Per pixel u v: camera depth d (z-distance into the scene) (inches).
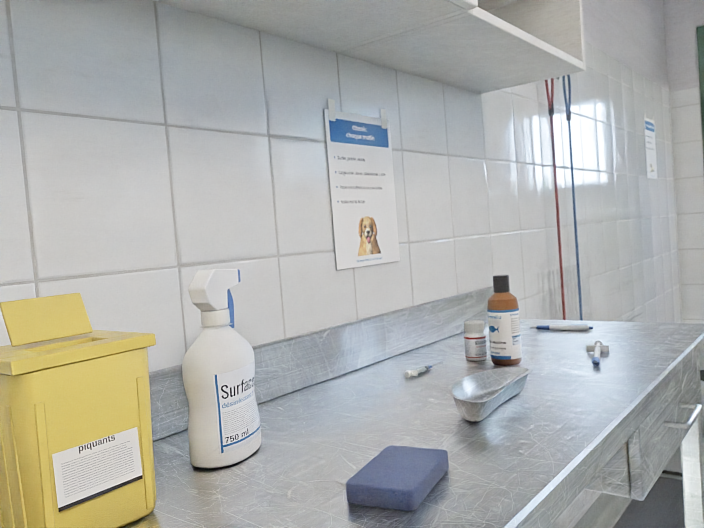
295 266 42.18
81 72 30.70
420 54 48.56
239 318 38.14
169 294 34.25
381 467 24.42
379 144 50.14
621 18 110.07
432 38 44.72
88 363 21.51
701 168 135.58
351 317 46.76
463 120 61.78
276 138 41.21
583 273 88.51
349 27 40.97
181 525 22.45
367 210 48.57
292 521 22.08
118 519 22.36
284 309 41.22
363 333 46.86
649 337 49.66
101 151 31.39
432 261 56.22
